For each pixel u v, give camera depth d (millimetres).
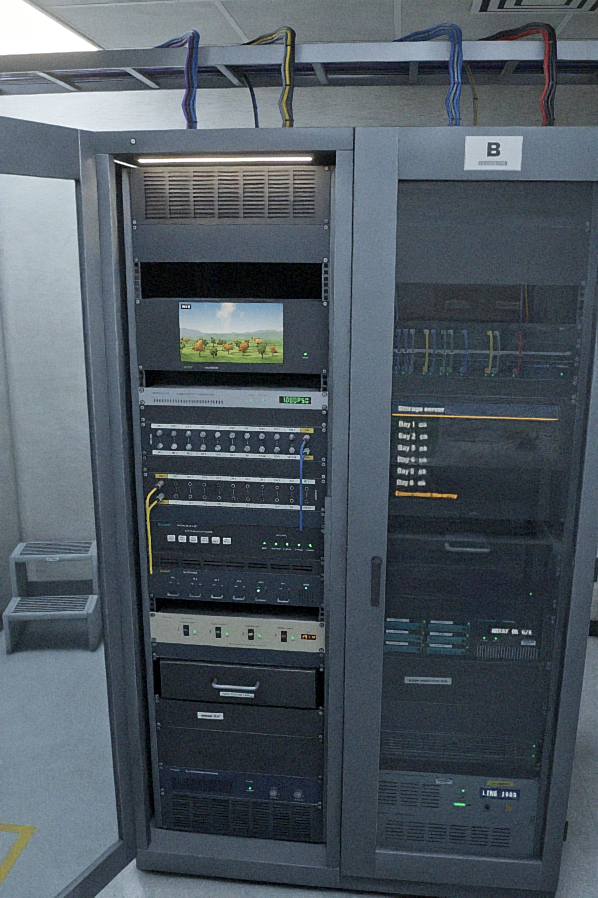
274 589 2090
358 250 1747
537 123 3229
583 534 1846
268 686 2154
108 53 2005
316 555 2053
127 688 2119
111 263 1842
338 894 2219
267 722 2192
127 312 2027
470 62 2011
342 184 1740
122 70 2118
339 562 1959
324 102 3305
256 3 2610
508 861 2090
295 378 2153
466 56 1912
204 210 1871
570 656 1925
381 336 1788
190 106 1908
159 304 1939
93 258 1795
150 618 2154
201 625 2141
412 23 2834
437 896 2211
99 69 2027
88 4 2601
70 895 1982
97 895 2204
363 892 2226
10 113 3462
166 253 1906
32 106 3444
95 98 3406
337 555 1955
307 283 2701
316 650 2120
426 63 2028
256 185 1843
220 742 2226
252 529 2055
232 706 2192
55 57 2022
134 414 2019
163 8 2662
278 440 1989
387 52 1930
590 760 2815
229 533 2066
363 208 1724
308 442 1981
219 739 2224
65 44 3094
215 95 3347
